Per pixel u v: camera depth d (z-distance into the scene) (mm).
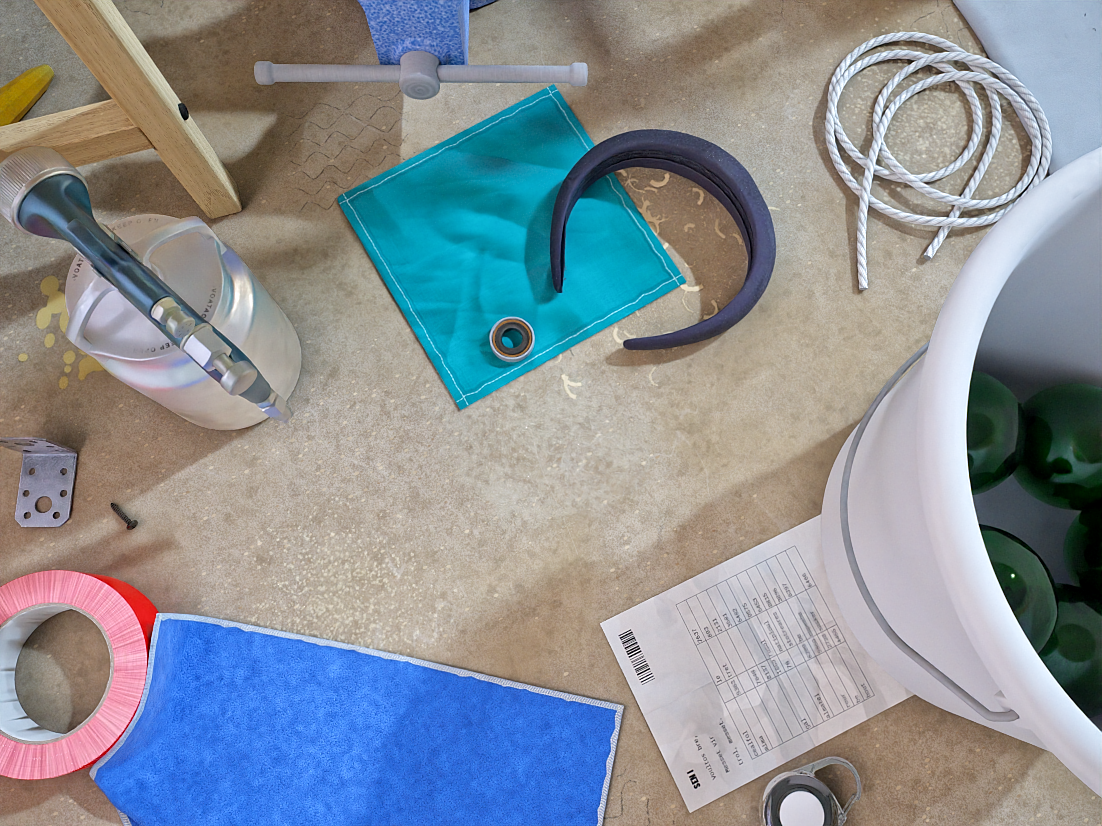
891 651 519
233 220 660
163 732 572
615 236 660
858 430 476
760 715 584
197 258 490
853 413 633
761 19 707
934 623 420
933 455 344
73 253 652
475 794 568
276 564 602
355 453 621
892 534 443
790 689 588
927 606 419
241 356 444
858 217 669
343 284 650
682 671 589
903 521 425
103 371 632
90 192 663
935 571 394
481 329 642
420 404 630
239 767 570
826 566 587
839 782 576
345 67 590
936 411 347
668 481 620
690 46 700
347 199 664
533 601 599
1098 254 460
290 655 586
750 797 573
